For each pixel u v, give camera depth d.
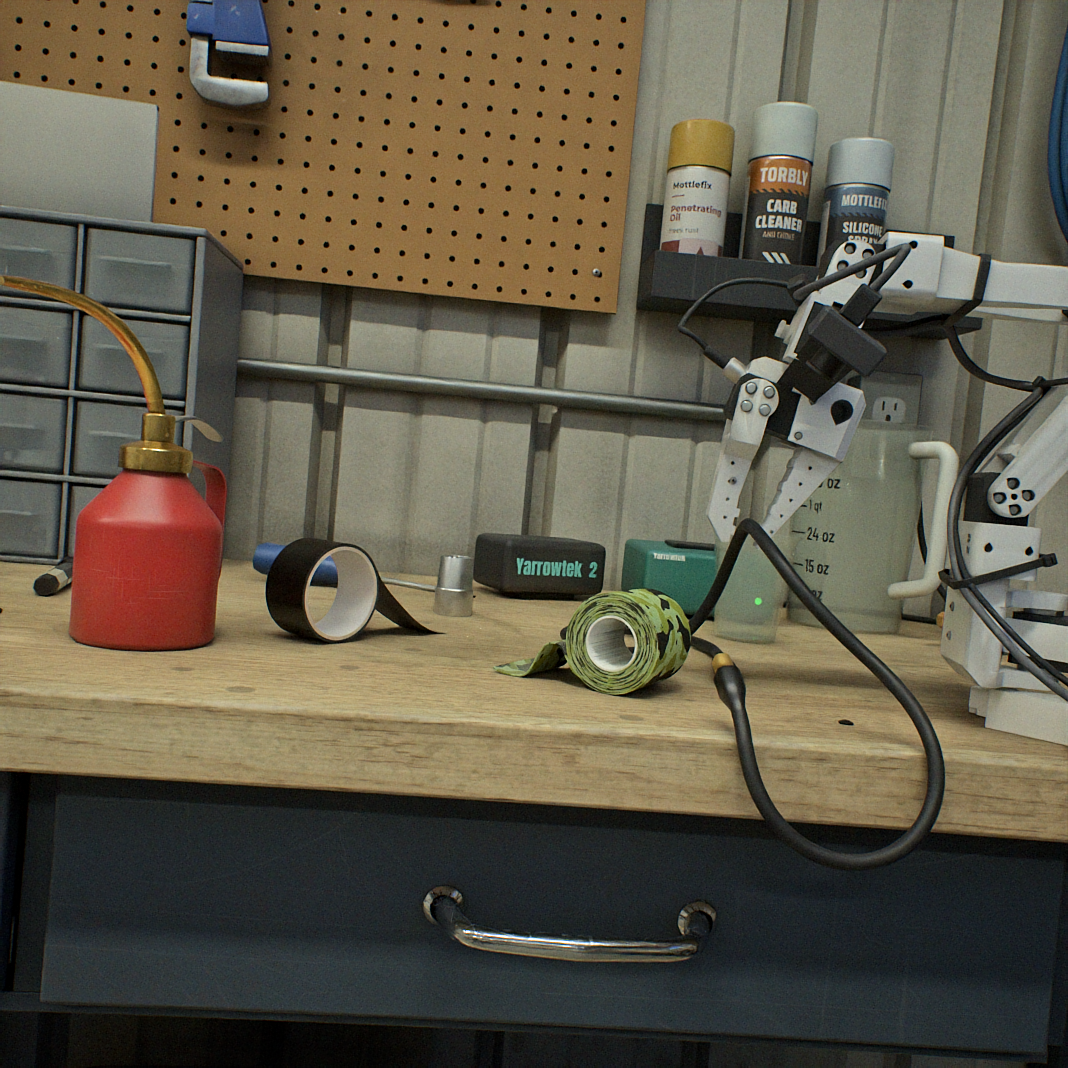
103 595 0.581
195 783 0.520
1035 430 0.599
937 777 0.500
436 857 0.531
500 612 0.885
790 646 0.840
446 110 1.086
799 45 1.152
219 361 1.006
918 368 1.165
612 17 1.092
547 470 1.158
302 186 1.080
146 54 1.062
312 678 0.554
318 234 1.084
